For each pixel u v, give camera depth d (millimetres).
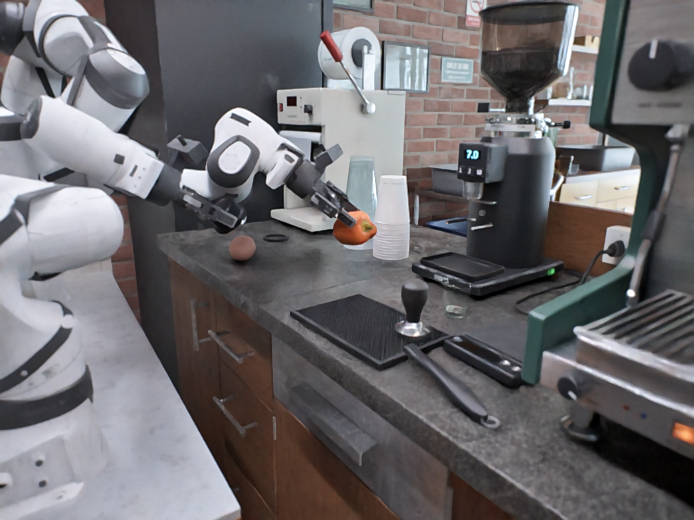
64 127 726
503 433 552
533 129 973
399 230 1189
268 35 1512
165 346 1796
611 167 3426
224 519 619
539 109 3397
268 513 1100
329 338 770
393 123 1501
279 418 973
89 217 626
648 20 459
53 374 622
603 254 1033
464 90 2931
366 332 777
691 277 601
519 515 479
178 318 1465
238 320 1073
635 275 515
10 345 588
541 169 981
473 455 518
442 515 612
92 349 1040
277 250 1277
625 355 461
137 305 2079
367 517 758
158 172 775
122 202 1954
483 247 1045
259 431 1071
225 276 1070
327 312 855
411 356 673
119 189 799
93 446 683
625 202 3573
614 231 1008
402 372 679
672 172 507
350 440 706
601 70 494
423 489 635
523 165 971
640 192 609
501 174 974
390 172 1538
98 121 777
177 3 1343
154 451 730
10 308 572
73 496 633
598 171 3369
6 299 569
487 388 642
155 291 1793
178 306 1446
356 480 768
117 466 699
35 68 1099
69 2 977
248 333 1038
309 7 1570
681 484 481
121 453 725
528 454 519
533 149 969
